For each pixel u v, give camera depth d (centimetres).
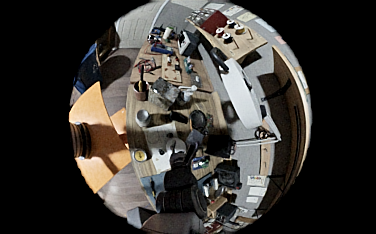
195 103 46.5
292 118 12.4
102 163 15.6
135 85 23.3
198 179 34.8
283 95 18.1
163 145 30.6
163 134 31.9
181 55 52.9
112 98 72.0
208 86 60.0
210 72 60.8
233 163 46.5
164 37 46.6
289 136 15.3
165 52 41.4
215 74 56.6
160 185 23.9
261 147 29.3
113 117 69.4
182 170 10.6
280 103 20.5
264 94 28.3
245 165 38.0
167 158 29.9
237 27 15.1
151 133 29.1
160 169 26.7
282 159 16.4
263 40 10.6
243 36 18.2
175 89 28.3
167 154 30.4
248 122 9.2
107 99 66.7
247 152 38.2
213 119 52.7
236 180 28.6
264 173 23.6
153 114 31.5
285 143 17.1
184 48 45.4
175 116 32.8
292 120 12.6
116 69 76.6
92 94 17.3
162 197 5.9
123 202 32.9
